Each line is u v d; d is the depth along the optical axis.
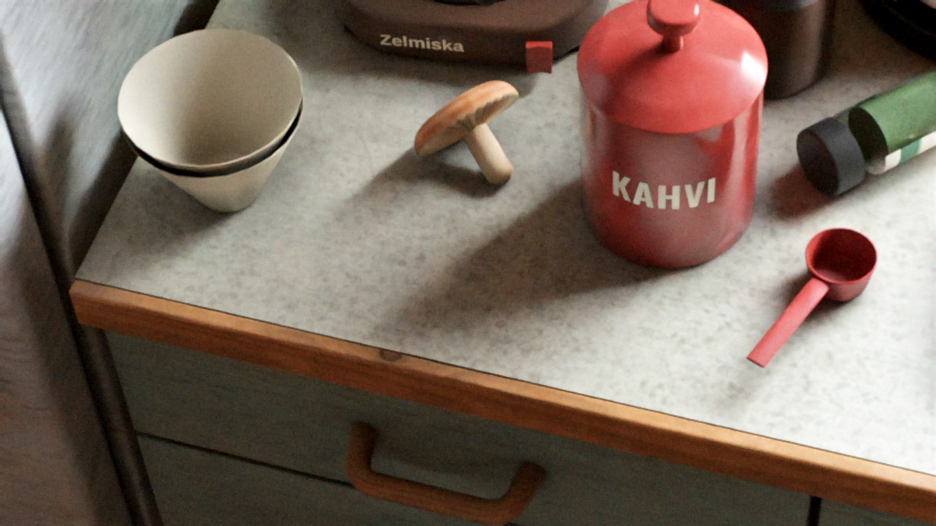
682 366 1.269
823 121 1.324
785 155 1.361
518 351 1.281
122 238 1.347
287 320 1.303
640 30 1.249
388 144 1.383
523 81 1.409
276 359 1.309
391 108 1.401
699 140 1.223
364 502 1.451
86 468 1.495
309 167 1.374
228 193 1.311
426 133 1.334
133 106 1.314
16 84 1.271
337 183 1.365
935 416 1.239
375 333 1.294
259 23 1.452
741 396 1.254
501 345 1.284
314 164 1.375
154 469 1.504
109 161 1.422
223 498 1.506
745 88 1.228
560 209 1.344
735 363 1.268
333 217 1.349
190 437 1.455
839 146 1.308
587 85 1.238
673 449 1.254
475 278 1.315
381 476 1.349
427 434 1.361
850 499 1.238
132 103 1.314
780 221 1.330
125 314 1.322
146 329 1.328
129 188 1.371
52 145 1.333
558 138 1.379
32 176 1.334
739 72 1.232
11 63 1.259
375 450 1.395
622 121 1.222
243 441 1.437
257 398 1.390
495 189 1.356
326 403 1.369
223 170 1.279
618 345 1.280
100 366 1.487
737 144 1.244
